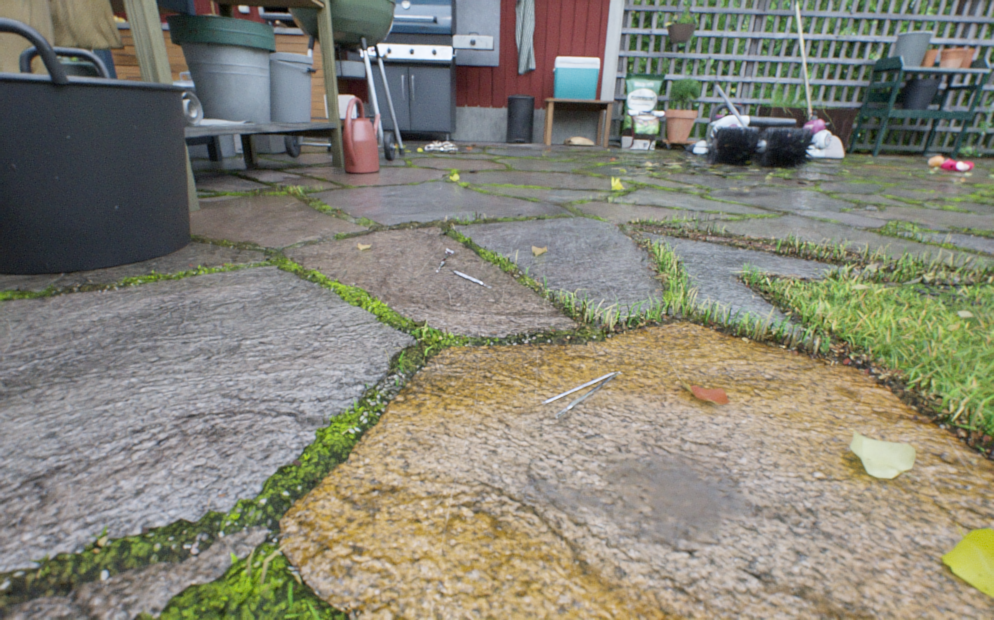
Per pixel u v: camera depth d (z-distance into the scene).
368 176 2.030
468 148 3.800
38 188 0.703
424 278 0.802
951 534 0.330
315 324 0.614
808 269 0.928
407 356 0.526
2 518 0.315
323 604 0.269
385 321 0.622
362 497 0.343
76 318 0.610
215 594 0.271
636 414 0.451
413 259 0.906
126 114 0.744
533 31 4.696
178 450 0.382
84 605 0.265
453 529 0.320
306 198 1.478
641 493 0.356
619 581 0.287
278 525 0.322
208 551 0.300
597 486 0.361
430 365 0.525
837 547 0.316
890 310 0.692
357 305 0.675
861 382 0.521
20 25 0.615
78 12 1.050
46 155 0.691
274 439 0.398
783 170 2.901
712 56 4.780
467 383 0.493
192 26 1.540
